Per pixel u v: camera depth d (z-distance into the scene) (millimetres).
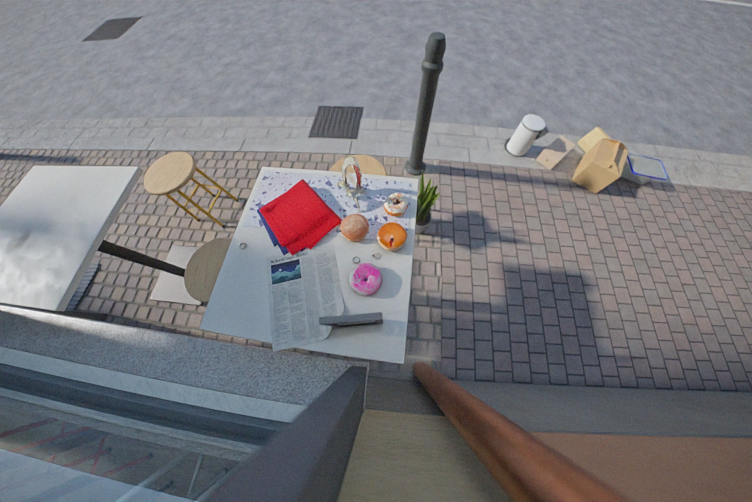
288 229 677
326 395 343
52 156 1918
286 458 163
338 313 607
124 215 1623
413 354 1234
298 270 658
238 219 1586
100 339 714
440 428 569
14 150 1968
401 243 648
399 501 293
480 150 1798
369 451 424
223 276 655
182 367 681
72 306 1338
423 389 987
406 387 1002
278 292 634
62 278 658
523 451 255
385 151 1801
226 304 623
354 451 419
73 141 1982
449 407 508
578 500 172
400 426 564
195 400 645
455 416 461
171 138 1940
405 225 708
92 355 693
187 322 1314
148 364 684
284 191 767
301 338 586
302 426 223
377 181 775
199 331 1290
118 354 695
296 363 687
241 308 618
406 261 665
